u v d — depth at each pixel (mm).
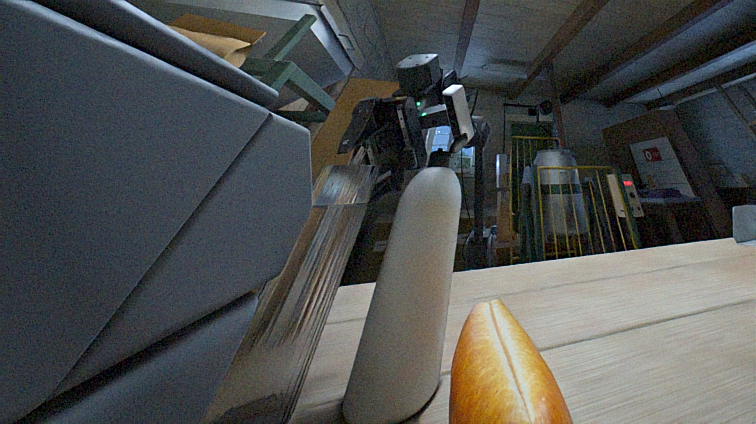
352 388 147
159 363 67
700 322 232
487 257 642
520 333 129
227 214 79
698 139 5334
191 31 331
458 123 303
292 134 104
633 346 200
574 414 142
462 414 95
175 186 62
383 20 2754
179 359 72
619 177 1547
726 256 430
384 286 176
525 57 3624
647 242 2899
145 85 52
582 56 3638
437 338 168
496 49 3393
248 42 362
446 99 305
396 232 200
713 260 411
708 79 4537
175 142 60
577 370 176
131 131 51
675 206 2282
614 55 3636
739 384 160
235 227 83
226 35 351
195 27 335
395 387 145
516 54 3535
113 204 50
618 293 297
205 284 75
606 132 4026
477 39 3152
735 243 517
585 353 194
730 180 4614
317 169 303
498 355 111
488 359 109
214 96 67
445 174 240
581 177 4120
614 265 398
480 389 97
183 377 74
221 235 78
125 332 57
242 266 89
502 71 3763
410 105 292
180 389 73
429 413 146
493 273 376
